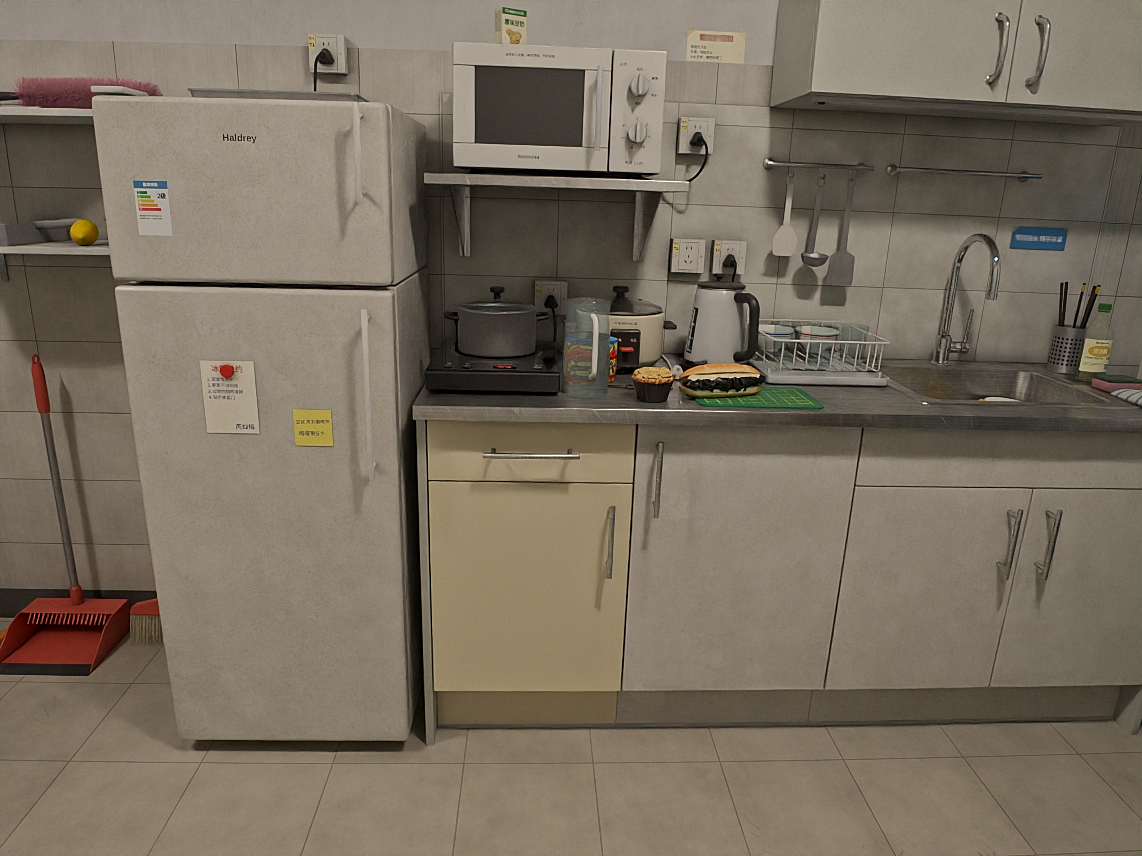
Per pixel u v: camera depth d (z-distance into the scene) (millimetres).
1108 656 1869
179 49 1881
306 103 1387
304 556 1644
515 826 1615
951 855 1568
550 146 1629
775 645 1811
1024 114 1787
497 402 1602
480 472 1650
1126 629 1849
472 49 1566
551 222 2042
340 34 1892
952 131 2021
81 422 2141
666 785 1744
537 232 2047
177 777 1709
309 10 1873
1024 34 1671
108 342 2081
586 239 2059
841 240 2031
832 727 1955
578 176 2011
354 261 1471
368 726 1776
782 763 1823
